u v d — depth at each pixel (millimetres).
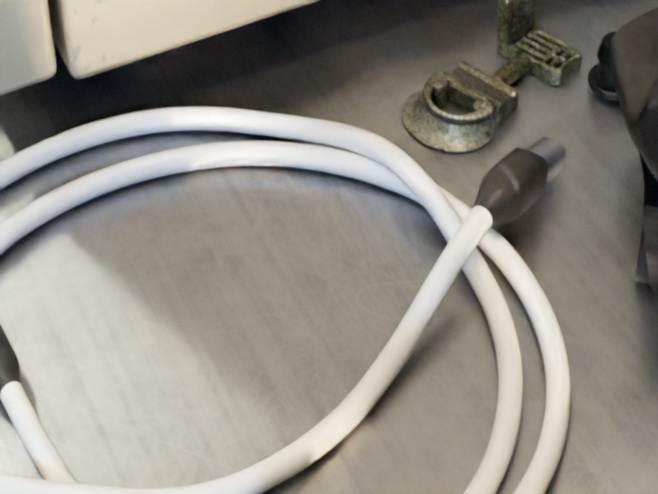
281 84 543
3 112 537
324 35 563
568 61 539
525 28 551
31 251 485
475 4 575
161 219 494
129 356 451
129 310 465
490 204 465
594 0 575
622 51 479
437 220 478
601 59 523
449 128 515
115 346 455
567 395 427
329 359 448
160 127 521
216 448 426
